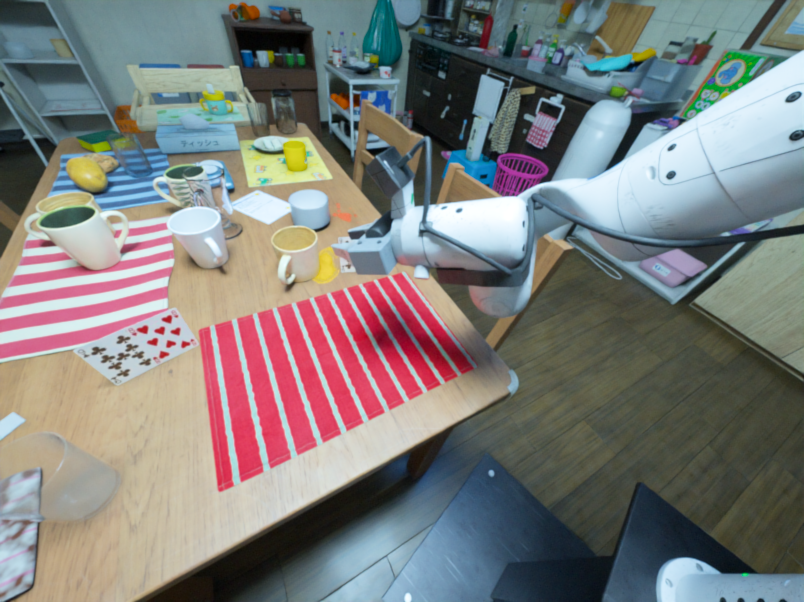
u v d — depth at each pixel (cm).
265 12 241.5
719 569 39.8
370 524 91.8
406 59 313.9
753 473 113.4
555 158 205.6
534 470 106.8
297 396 45.9
